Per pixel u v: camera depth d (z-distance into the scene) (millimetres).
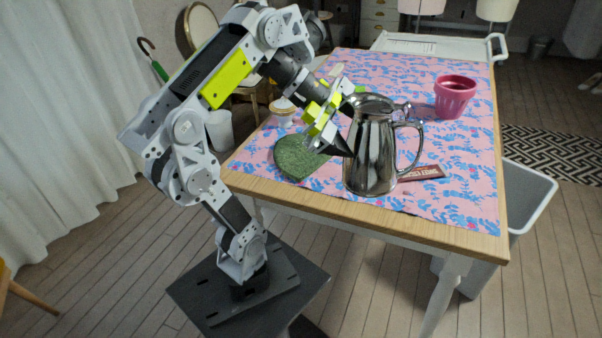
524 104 2728
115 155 1899
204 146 433
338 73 1500
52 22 1430
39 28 1425
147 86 2076
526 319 1327
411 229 767
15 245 1507
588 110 2613
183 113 388
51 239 1696
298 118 1190
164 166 427
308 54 547
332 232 1731
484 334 1289
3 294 1122
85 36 1570
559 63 3385
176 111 386
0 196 1432
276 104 1103
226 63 414
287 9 458
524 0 3382
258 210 1058
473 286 1345
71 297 1488
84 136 1696
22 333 1361
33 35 1433
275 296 692
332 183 905
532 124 2481
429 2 2103
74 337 1342
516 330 1294
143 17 1937
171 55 2203
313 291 703
